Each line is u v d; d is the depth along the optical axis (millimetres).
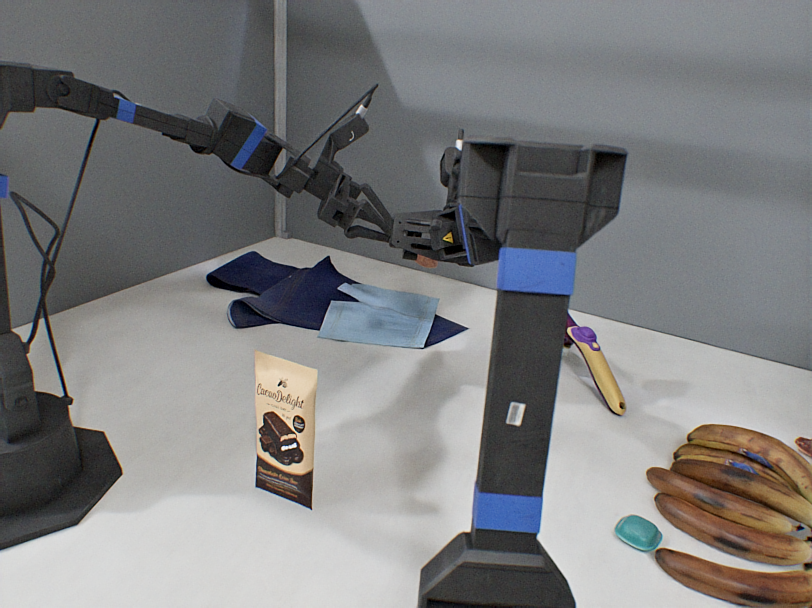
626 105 1133
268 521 689
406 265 1461
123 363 973
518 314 379
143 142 1183
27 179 1007
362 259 1491
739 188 1089
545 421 393
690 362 1120
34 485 662
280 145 846
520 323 380
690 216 1140
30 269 1050
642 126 1132
